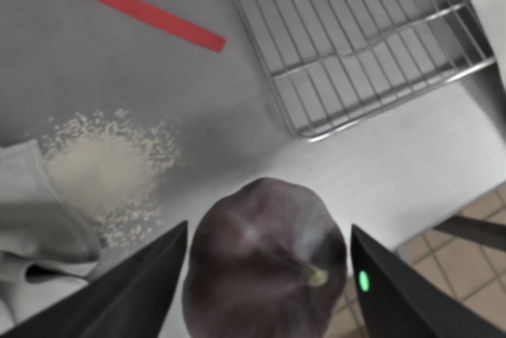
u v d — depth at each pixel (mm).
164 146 248
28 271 216
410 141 266
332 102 271
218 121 258
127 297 73
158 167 243
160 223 232
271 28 287
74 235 214
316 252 102
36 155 236
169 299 94
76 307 67
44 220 211
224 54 276
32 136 242
